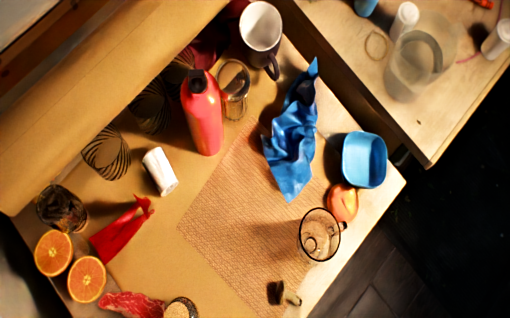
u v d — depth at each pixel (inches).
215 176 36.51
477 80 40.13
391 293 70.07
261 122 38.05
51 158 25.05
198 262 34.85
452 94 39.66
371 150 37.62
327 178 37.11
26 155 24.22
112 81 25.77
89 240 34.86
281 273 34.85
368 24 41.00
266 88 38.87
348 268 70.64
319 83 39.27
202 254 34.90
